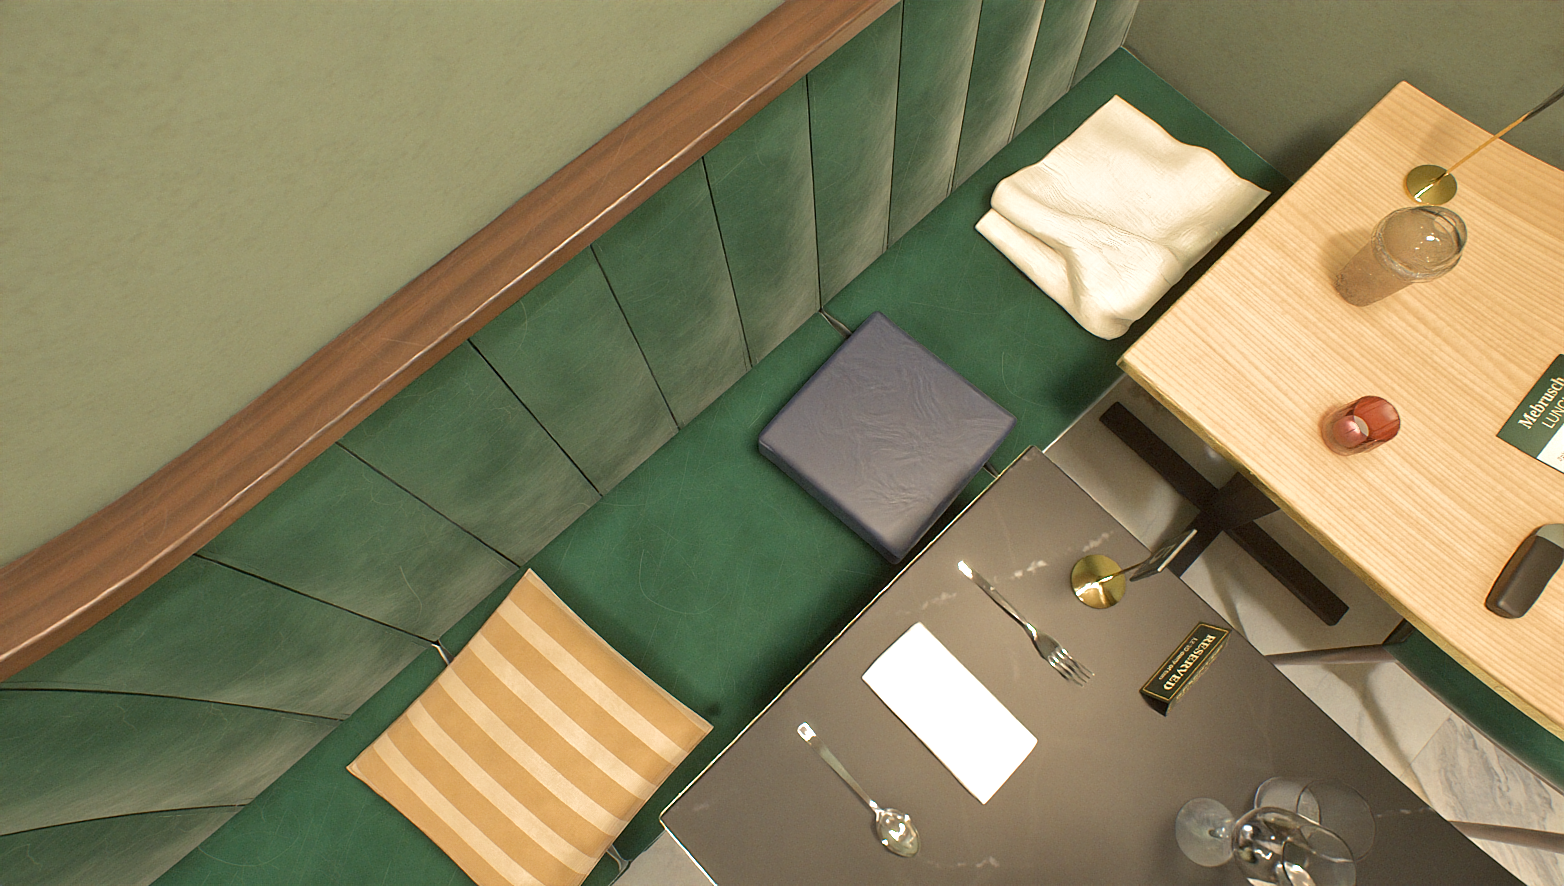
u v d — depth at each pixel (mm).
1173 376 1139
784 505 1358
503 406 1000
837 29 915
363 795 1217
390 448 908
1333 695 1763
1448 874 975
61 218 554
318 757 1230
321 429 770
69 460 690
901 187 1364
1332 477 1105
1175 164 1532
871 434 1308
